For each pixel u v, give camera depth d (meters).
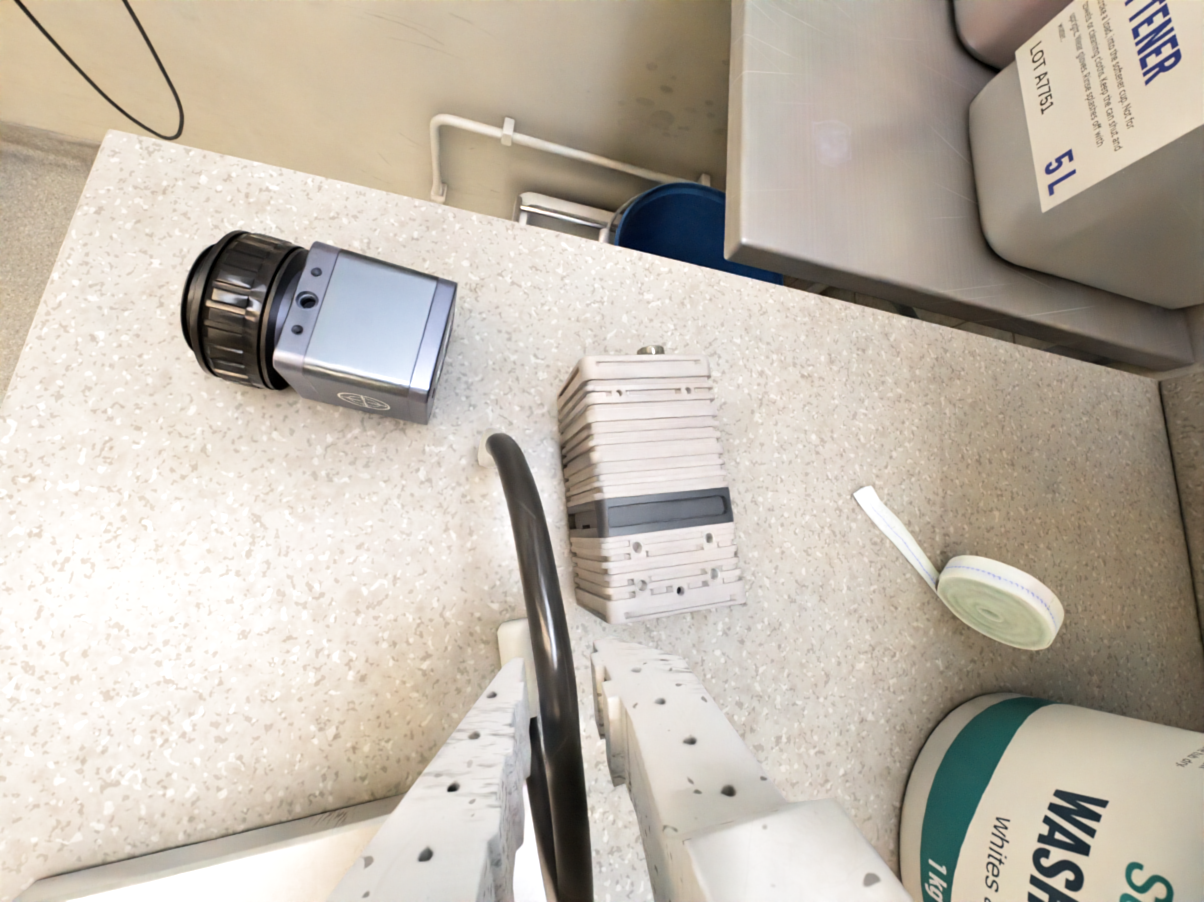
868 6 0.329
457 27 0.687
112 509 0.169
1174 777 0.157
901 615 0.241
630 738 0.082
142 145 0.195
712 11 0.636
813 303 0.265
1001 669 0.249
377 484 0.193
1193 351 0.347
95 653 0.160
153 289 0.186
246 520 0.179
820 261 0.273
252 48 0.742
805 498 0.240
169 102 0.855
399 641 0.184
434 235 0.219
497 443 0.124
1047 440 0.290
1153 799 0.155
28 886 0.145
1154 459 0.312
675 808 0.063
